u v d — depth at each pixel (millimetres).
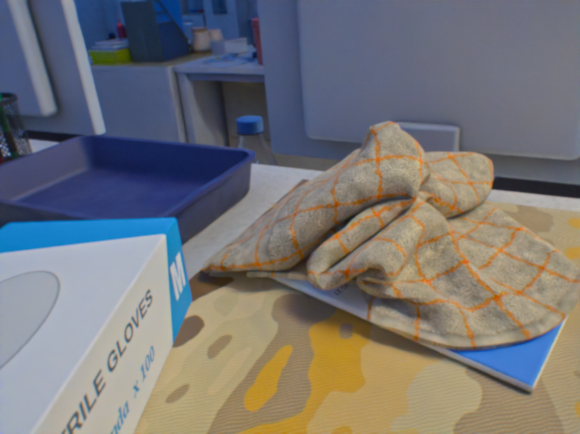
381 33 566
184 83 2422
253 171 592
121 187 564
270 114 718
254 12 6237
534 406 253
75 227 321
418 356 290
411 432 243
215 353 304
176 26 2594
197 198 426
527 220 434
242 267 359
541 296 318
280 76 686
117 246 294
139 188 558
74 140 610
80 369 204
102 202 527
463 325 291
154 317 283
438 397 262
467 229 398
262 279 375
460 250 335
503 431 240
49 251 294
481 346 281
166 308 302
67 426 194
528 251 356
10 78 879
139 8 2443
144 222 321
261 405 264
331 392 269
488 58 527
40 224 329
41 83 867
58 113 916
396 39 561
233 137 2813
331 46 599
